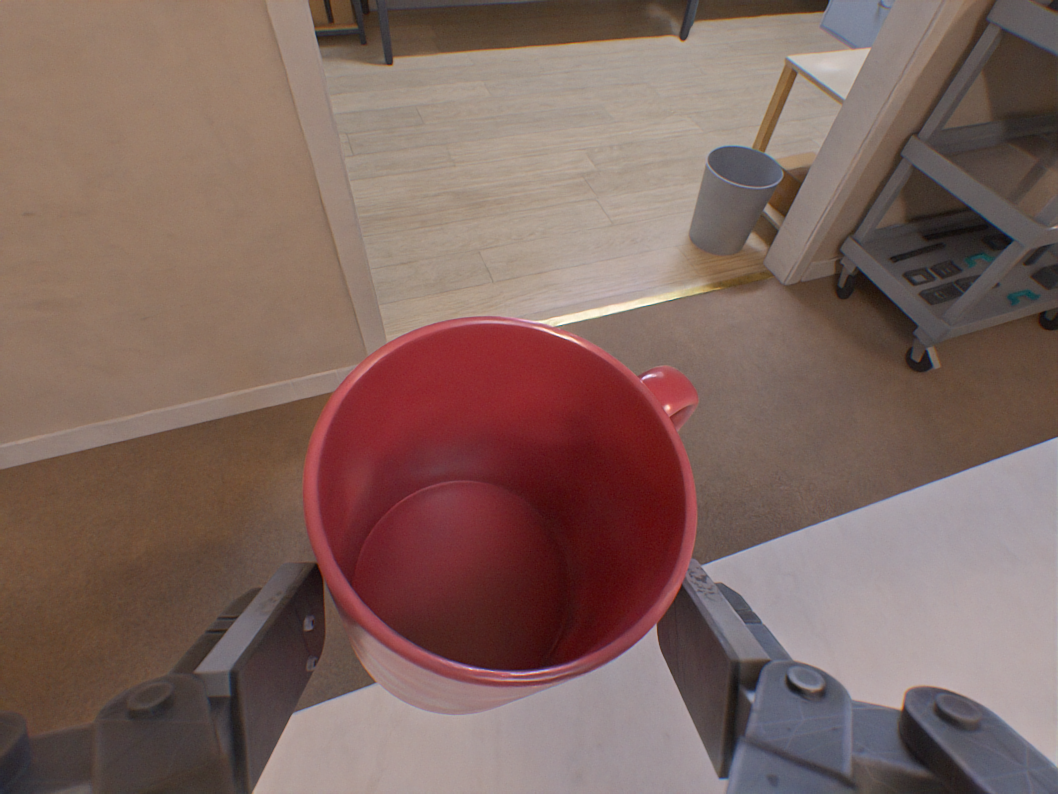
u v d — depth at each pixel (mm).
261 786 308
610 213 2146
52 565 1212
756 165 1955
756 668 86
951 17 1300
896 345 1821
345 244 1192
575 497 180
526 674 91
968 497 455
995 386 1743
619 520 154
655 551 125
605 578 158
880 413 1642
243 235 1105
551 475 185
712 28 3365
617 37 3177
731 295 1910
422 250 1934
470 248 1959
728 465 1494
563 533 198
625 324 1788
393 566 185
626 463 146
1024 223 1325
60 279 1043
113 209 981
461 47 2945
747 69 3043
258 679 86
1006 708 361
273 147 996
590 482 167
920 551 423
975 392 1721
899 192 1788
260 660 87
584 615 166
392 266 1873
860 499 1461
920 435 1604
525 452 183
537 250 1979
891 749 74
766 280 1972
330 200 1102
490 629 181
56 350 1154
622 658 362
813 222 1769
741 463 1501
